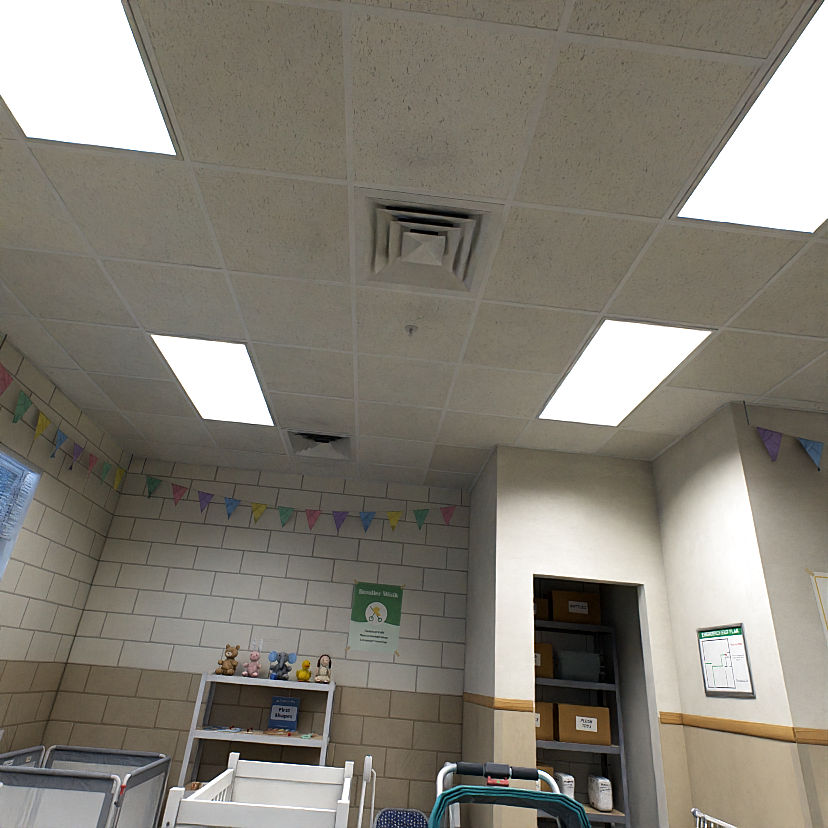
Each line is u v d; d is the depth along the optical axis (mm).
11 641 3711
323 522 5076
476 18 1536
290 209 2228
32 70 1770
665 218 2118
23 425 3601
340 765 4277
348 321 2907
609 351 2961
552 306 2662
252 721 4354
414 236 2318
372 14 1545
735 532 3186
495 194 2081
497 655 3591
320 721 4392
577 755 4437
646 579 3884
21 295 2924
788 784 2606
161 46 1674
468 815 3888
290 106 1819
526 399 3537
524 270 2448
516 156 1925
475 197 2098
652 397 3382
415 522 5147
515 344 2979
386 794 4220
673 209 2076
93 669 4419
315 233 2340
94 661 4444
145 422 4384
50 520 4007
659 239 2222
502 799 1618
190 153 2019
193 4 1559
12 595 3672
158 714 4323
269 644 4601
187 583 4754
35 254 2609
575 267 2405
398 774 4282
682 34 1532
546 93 1712
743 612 3046
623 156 1892
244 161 2033
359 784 4233
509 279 2510
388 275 2543
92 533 4617
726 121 1747
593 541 3971
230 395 3808
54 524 4062
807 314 2569
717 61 1587
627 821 3931
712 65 1600
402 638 4707
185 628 4601
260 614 4695
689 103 1707
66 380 3808
